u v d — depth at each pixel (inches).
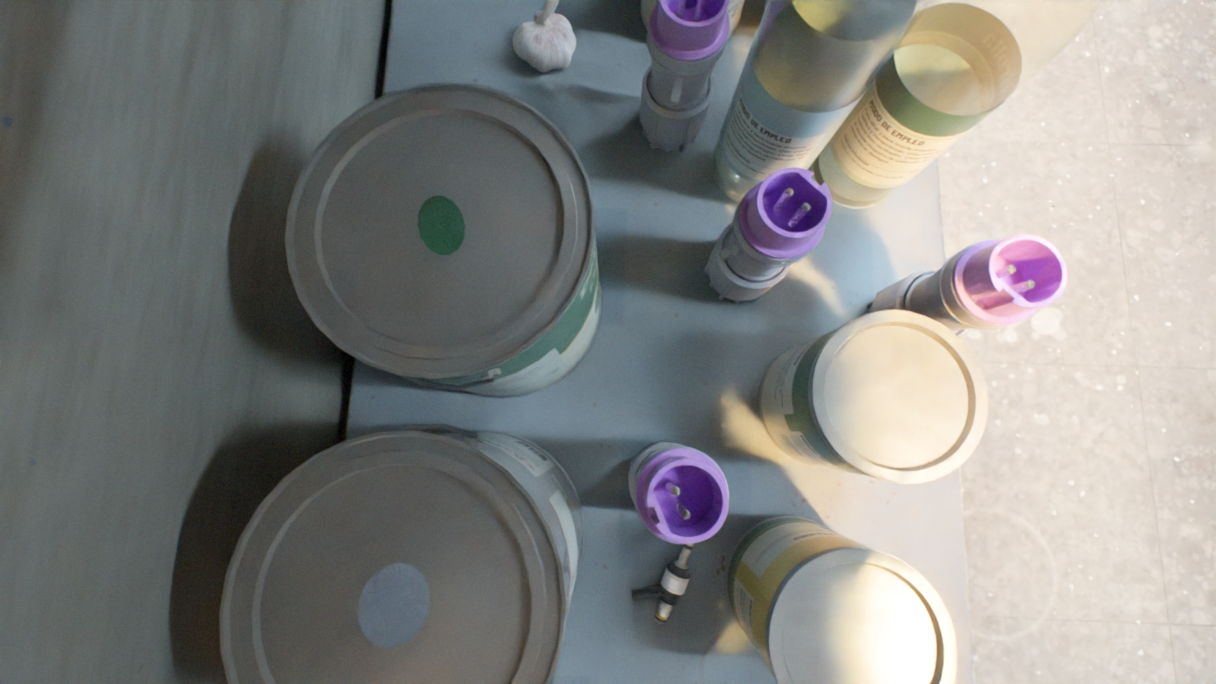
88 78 9.97
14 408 8.87
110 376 10.55
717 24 14.01
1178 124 28.33
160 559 11.85
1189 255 27.20
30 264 9.05
